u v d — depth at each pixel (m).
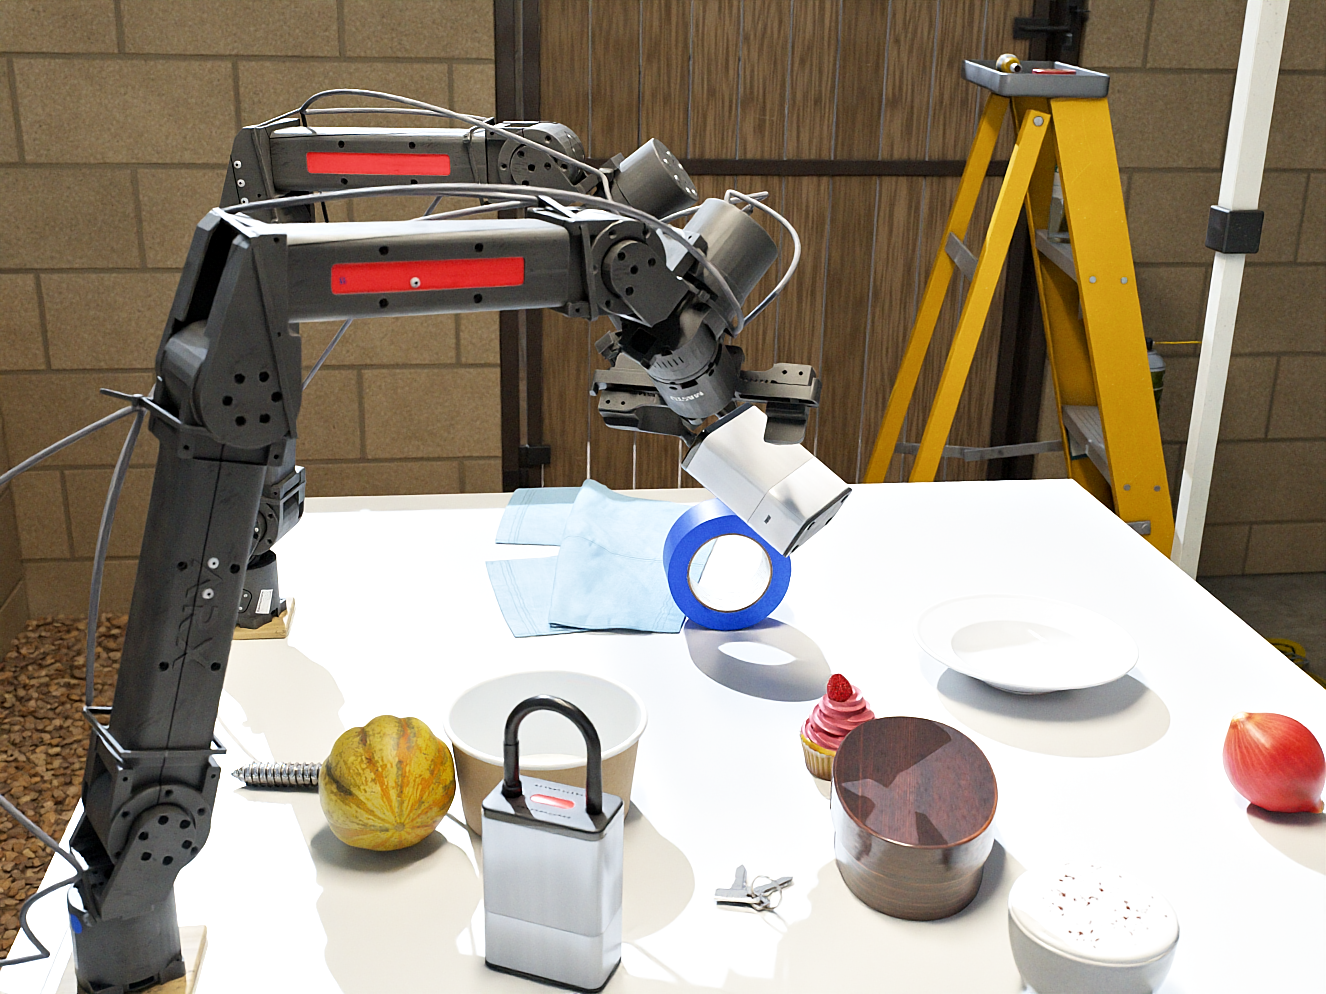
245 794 1.098
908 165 3.055
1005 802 1.110
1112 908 0.870
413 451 3.076
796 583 1.503
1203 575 3.441
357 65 2.805
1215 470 3.353
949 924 0.964
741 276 0.965
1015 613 1.370
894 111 3.022
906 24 2.966
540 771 1.002
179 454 0.790
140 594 0.836
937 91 3.020
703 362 0.983
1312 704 1.272
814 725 1.136
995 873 1.021
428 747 1.013
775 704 1.252
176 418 0.796
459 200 2.916
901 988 0.902
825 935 0.951
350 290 0.821
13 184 2.792
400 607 1.426
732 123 2.984
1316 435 3.358
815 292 3.128
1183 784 1.140
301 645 1.341
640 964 0.919
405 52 2.809
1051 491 1.793
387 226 0.850
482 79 2.845
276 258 0.774
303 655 1.322
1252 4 1.623
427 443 3.075
